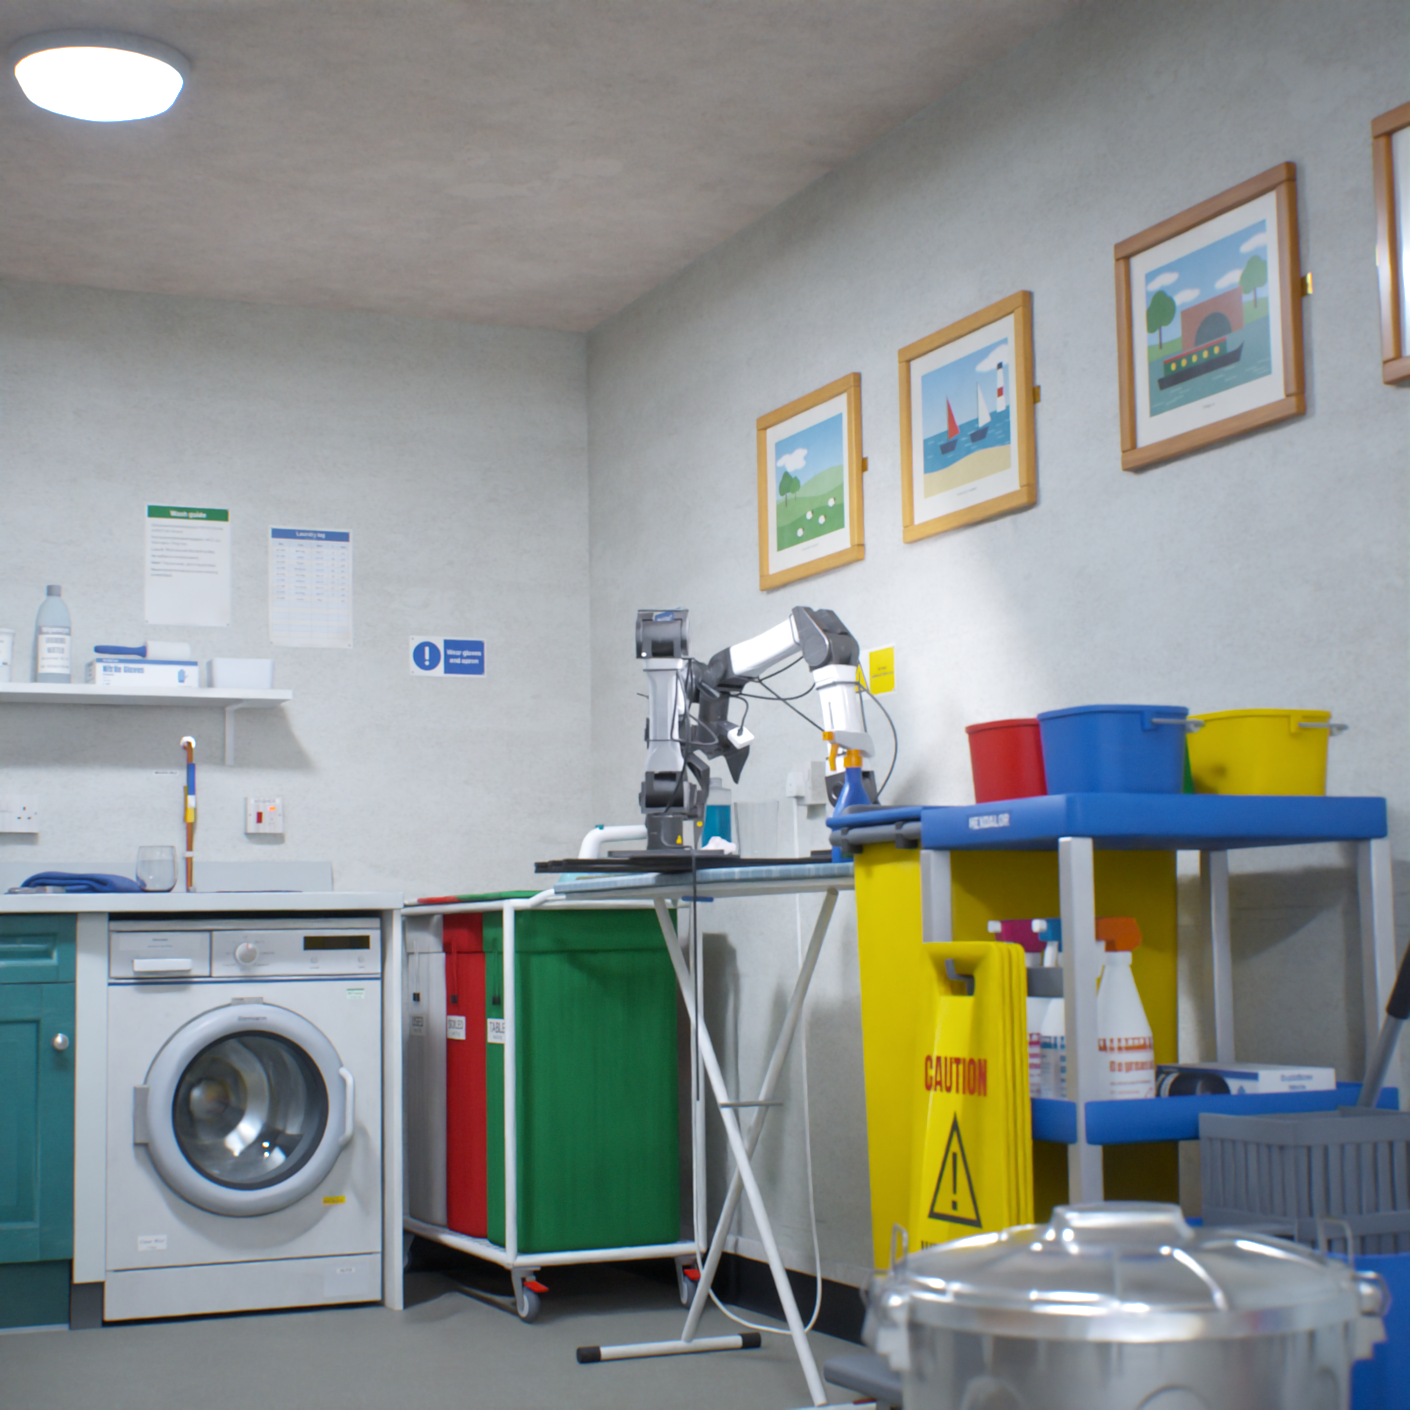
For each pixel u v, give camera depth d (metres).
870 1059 3.569
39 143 4.746
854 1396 4.141
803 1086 4.888
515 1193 5.021
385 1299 5.284
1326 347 3.495
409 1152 5.783
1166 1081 3.229
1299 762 3.191
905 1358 2.082
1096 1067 2.991
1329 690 3.469
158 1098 5.071
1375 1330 2.102
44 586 5.663
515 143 4.793
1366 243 3.419
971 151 4.458
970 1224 3.073
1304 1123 2.824
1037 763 3.253
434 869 5.975
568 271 5.709
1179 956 3.791
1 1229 4.928
